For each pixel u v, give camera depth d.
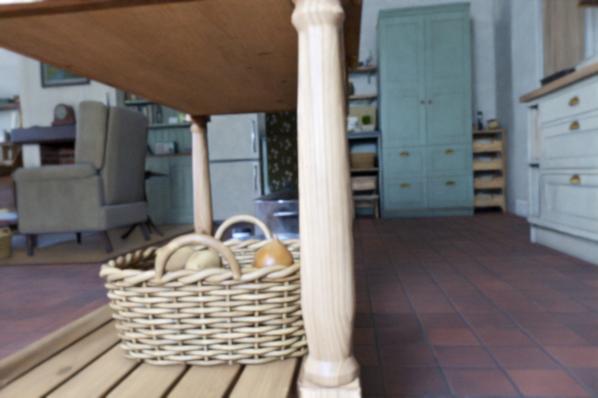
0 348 1.570
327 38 0.556
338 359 0.571
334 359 0.570
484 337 1.454
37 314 1.967
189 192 5.684
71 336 0.889
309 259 0.566
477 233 3.730
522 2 4.660
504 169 5.252
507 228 3.949
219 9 0.667
